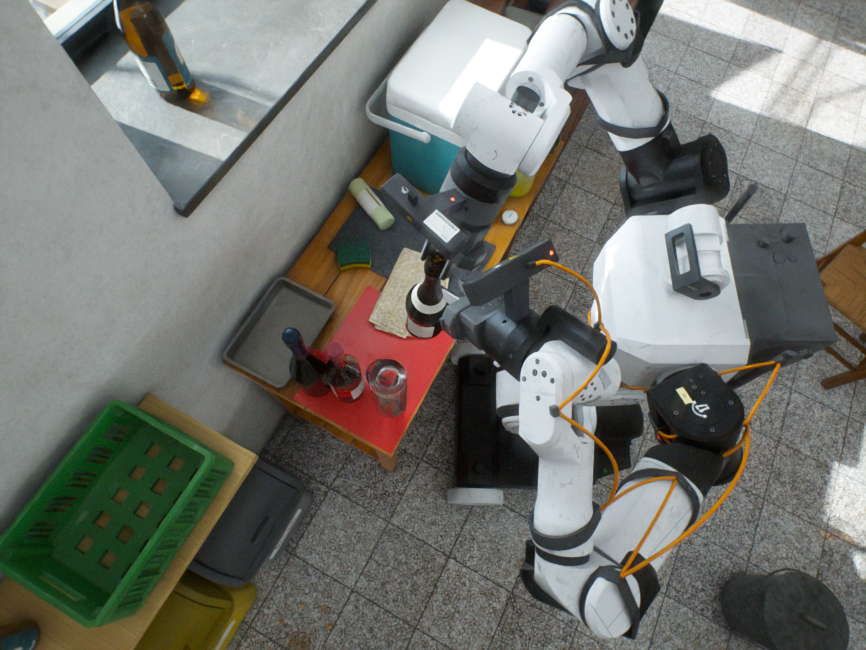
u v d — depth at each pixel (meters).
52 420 0.837
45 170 0.628
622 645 1.738
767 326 0.724
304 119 1.106
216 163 0.905
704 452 0.661
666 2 2.997
